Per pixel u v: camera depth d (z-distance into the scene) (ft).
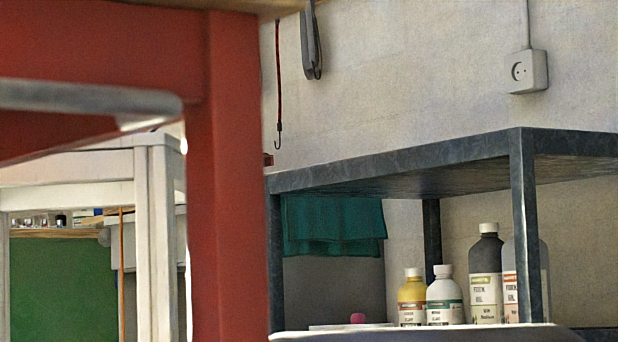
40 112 3.749
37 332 13.769
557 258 9.544
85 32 2.823
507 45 10.003
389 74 11.061
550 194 9.615
